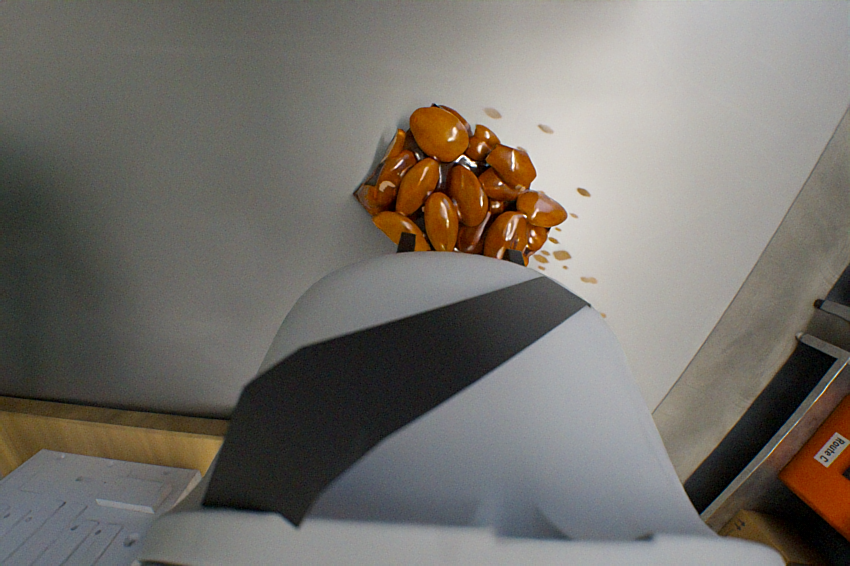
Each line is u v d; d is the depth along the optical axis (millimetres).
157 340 153
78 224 135
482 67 118
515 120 124
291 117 124
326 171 130
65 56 114
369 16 113
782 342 1113
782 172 127
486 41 115
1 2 106
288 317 62
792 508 1130
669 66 116
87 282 144
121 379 160
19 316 150
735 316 1079
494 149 109
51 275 143
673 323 149
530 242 126
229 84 119
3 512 120
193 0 109
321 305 56
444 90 121
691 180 129
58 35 111
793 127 121
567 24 113
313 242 138
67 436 154
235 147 127
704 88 118
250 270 142
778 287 1045
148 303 147
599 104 121
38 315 150
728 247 138
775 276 1033
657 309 147
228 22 112
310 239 138
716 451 1272
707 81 117
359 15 113
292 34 114
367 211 135
